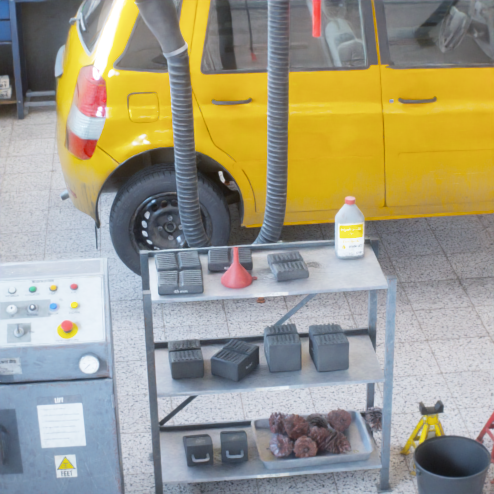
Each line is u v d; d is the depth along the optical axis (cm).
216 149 605.5
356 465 494.3
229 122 602.0
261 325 622.2
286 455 498.7
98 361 428.5
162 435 516.2
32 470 444.6
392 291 463.2
